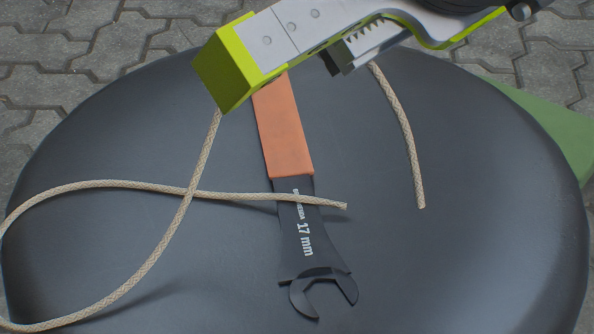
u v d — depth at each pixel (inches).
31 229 19.96
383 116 22.59
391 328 17.63
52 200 20.61
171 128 22.35
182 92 23.48
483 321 17.80
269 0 74.25
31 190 20.94
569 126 59.10
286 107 22.50
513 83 65.16
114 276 18.74
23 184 21.25
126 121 22.65
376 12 12.56
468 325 17.72
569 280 18.88
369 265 18.84
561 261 19.08
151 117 22.69
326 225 19.81
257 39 11.69
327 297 18.18
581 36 69.74
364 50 12.70
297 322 17.73
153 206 20.27
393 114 22.63
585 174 55.77
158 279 18.60
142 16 73.06
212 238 19.52
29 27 72.00
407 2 12.61
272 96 22.83
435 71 24.20
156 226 19.79
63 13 73.79
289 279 18.44
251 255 19.13
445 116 22.55
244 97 12.04
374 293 18.23
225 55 11.65
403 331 17.58
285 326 17.67
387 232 19.57
